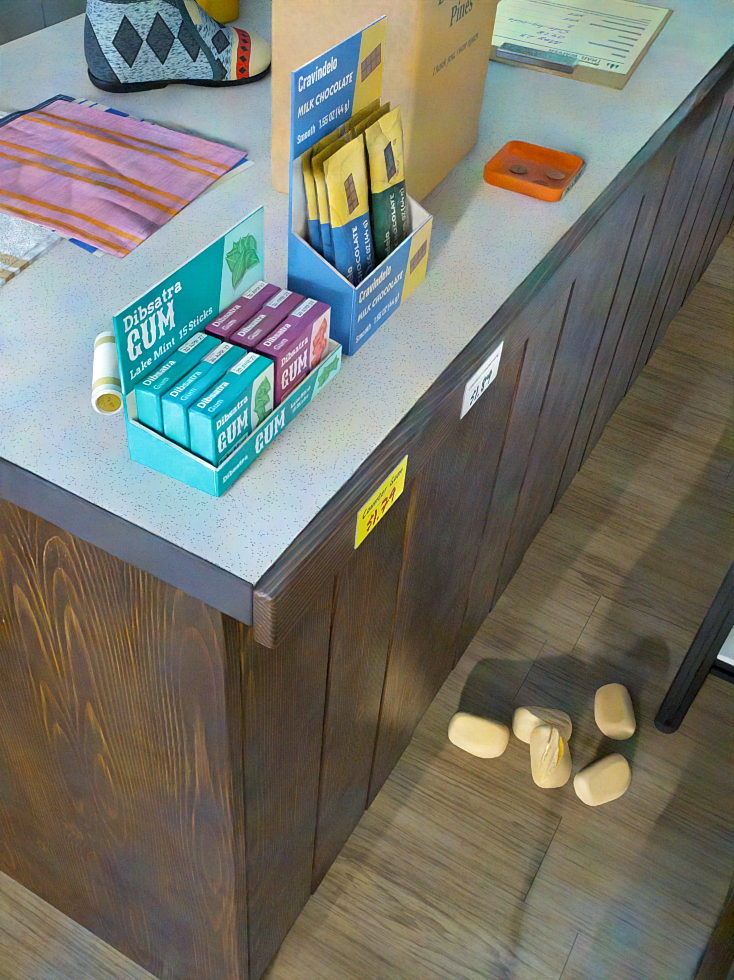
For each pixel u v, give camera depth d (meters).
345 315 0.745
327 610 0.860
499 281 0.862
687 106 1.163
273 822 0.981
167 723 0.811
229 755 0.788
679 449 2.146
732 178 2.221
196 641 0.702
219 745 0.785
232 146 1.013
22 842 1.242
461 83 0.939
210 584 0.615
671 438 2.172
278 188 0.947
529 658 1.712
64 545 0.717
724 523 1.989
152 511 0.634
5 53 1.139
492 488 1.277
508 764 1.560
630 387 2.119
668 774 1.568
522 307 0.835
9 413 0.693
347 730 1.093
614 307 1.532
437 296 0.838
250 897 1.017
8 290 0.800
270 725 0.847
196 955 1.150
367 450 0.690
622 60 1.247
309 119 0.683
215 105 1.081
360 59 0.718
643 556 1.907
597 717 1.598
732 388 2.319
